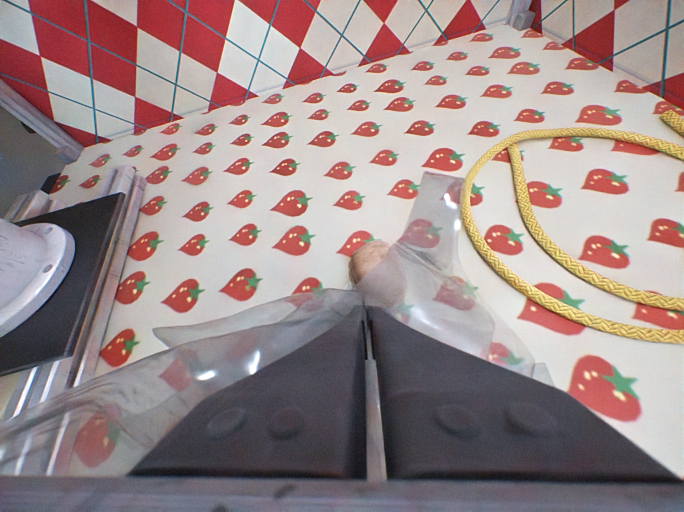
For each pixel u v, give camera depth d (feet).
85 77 1.084
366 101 1.123
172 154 1.152
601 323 0.515
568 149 0.798
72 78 1.077
